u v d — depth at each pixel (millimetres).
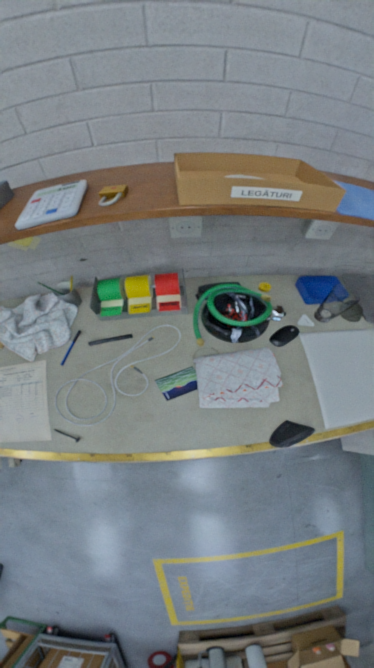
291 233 652
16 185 355
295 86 187
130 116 253
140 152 349
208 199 272
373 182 411
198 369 610
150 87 192
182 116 268
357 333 709
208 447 553
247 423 583
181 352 668
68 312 717
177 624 655
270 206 285
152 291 724
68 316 711
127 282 641
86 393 606
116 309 656
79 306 734
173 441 558
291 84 184
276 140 330
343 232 638
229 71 165
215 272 847
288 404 607
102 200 282
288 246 716
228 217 580
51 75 127
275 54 125
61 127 243
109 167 373
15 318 648
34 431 547
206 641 513
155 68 152
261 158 313
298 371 650
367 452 1079
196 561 969
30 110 183
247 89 204
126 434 562
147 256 719
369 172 388
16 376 616
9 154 266
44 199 276
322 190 252
